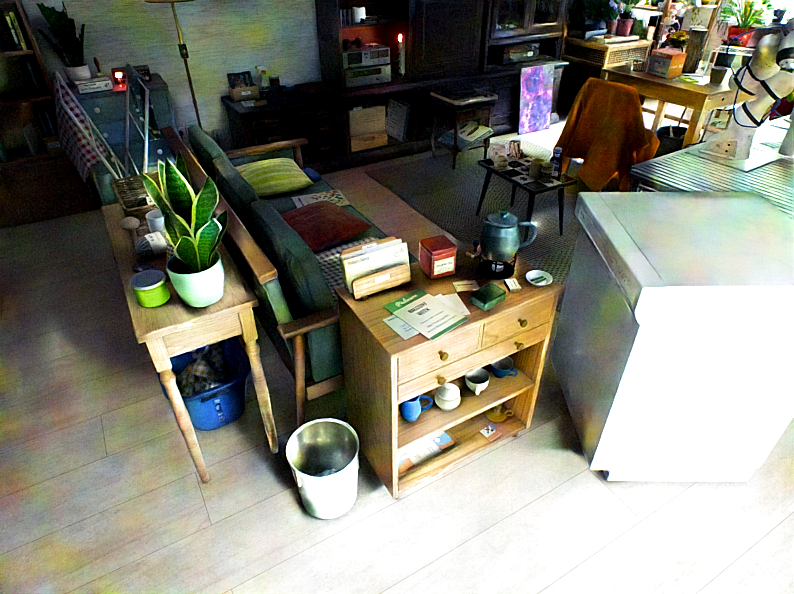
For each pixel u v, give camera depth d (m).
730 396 1.644
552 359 2.326
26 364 2.436
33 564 1.671
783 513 1.801
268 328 2.158
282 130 3.938
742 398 1.649
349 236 2.484
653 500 1.844
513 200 3.724
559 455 2.003
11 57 3.301
